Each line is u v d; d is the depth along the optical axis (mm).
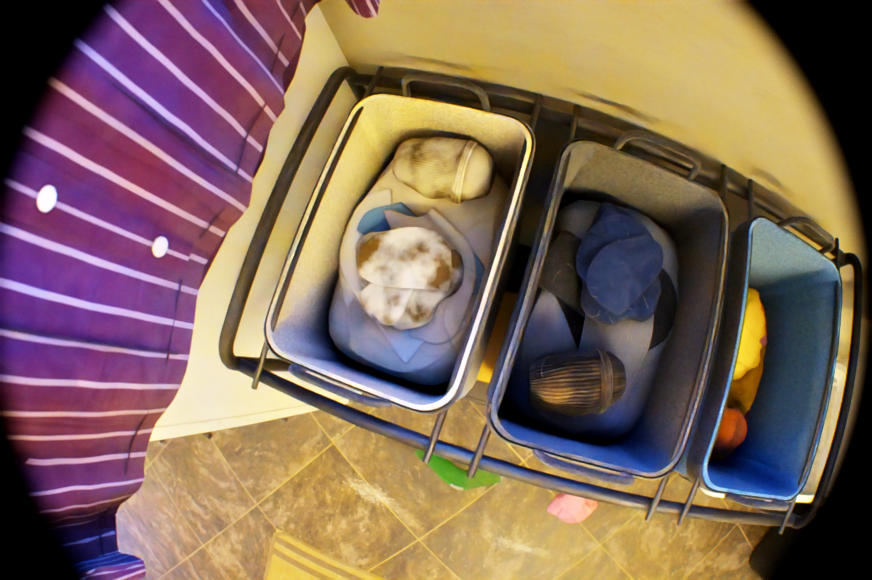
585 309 470
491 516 1106
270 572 1169
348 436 1206
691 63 308
